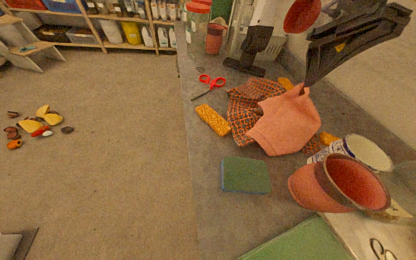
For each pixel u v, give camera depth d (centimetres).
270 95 38.1
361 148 24.0
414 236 23.2
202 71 48.2
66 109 131.0
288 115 30.3
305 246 19.5
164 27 219.9
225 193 23.6
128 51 218.9
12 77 148.4
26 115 121.2
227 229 20.4
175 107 152.4
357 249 21.0
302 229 20.8
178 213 90.0
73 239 75.9
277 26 63.2
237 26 47.7
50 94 140.3
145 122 133.7
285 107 32.4
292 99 31.2
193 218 89.3
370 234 22.5
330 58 22.2
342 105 39.4
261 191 21.6
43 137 110.5
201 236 19.5
